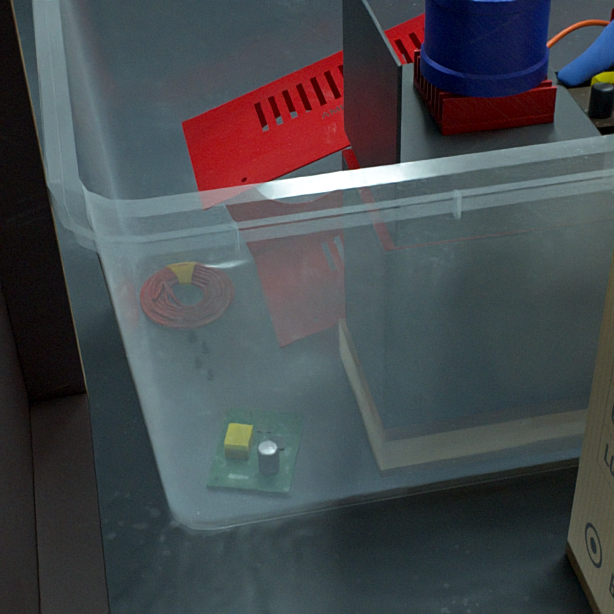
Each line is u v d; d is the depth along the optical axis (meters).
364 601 0.825
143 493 0.903
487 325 0.836
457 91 0.763
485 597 0.825
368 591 0.831
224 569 0.849
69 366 0.949
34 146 0.824
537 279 0.821
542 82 0.774
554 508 0.881
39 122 1.300
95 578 0.831
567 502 0.885
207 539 0.869
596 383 0.742
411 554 0.854
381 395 0.867
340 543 0.863
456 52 0.750
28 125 0.814
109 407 0.972
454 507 0.885
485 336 0.842
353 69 0.820
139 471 0.920
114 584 0.842
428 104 0.796
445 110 0.763
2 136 0.815
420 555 0.853
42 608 0.814
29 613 0.754
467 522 0.874
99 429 0.954
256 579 0.841
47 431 0.937
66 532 0.862
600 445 0.750
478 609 0.818
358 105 0.820
